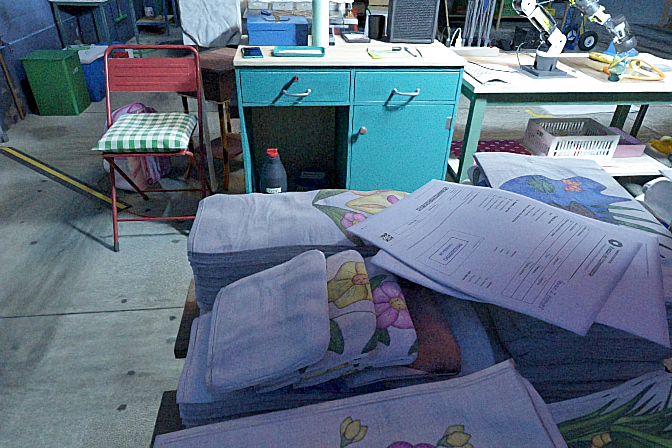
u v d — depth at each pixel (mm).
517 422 361
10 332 1629
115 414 1367
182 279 1901
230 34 2054
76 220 2257
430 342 469
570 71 2068
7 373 1480
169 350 1580
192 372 480
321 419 404
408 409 395
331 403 416
